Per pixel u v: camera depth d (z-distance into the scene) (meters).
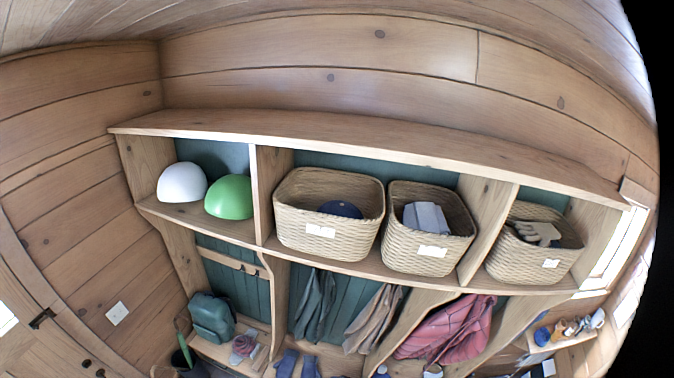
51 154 0.590
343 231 0.568
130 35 0.715
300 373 1.174
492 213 0.386
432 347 0.780
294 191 0.864
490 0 0.238
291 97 0.797
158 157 1.052
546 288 0.301
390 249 0.557
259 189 0.619
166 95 1.042
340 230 0.570
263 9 0.636
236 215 0.795
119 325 0.901
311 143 0.467
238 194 0.801
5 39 0.251
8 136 0.424
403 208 0.743
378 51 0.604
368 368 1.023
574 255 0.227
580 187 0.186
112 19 0.473
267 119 0.665
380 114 0.688
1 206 0.415
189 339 1.419
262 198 0.648
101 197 0.817
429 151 0.390
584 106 0.237
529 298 0.481
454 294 0.474
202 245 1.423
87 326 0.718
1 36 0.225
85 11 0.349
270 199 0.710
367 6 0.536
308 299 1.018
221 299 1.400
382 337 1.036
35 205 0.543
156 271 1.160
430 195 0.683
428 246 0.475
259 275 1.273
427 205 0.629
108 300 0.850
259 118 0.683
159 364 1.166
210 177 1.123
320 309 1.008
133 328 0.986
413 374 0.989
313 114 0.722
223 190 0.796
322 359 1.255
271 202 0.722
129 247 0.979
